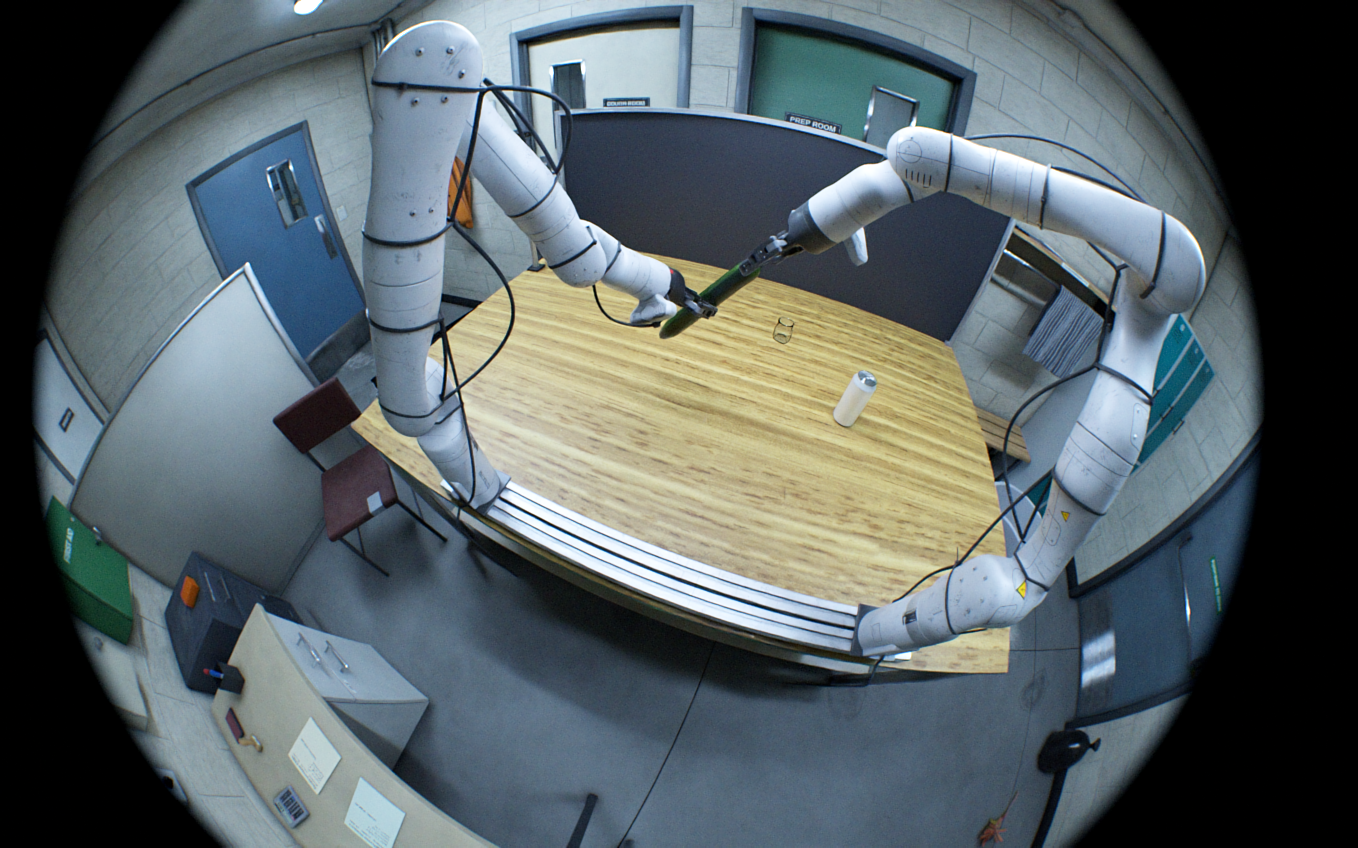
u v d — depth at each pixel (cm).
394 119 15.2
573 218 37.3
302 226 154.3
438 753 76.6
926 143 21.4
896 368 101.3
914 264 101.9
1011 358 125.9
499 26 103.3
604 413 85.9
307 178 139.4
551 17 97.6
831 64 87.0
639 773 82.6
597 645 120.6
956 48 49.0
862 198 32.3
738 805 70.0
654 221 137.2
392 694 74.4
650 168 120.1
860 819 52.6
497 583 135.7
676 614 54.6
